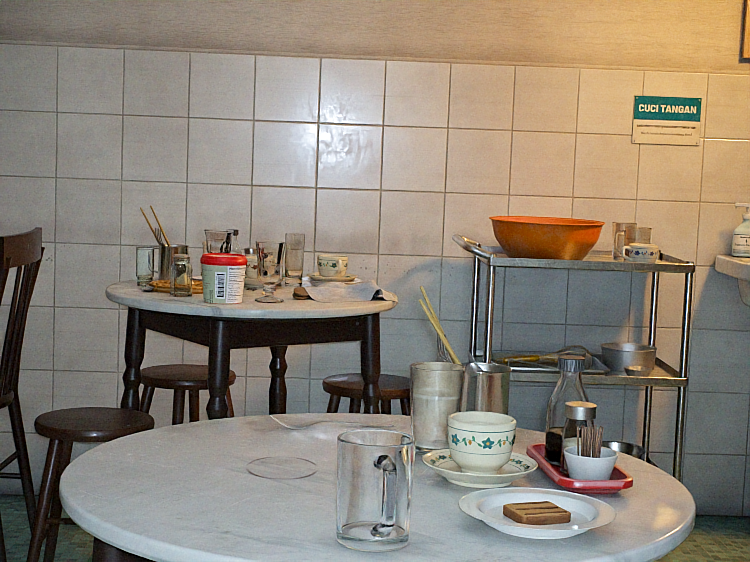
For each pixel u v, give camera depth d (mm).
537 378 3899
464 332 4334
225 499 1547
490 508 1517
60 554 3759
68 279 4275
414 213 4289
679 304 4348
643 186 4304
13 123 4219
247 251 3836
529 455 1767
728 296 4350
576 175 4294
